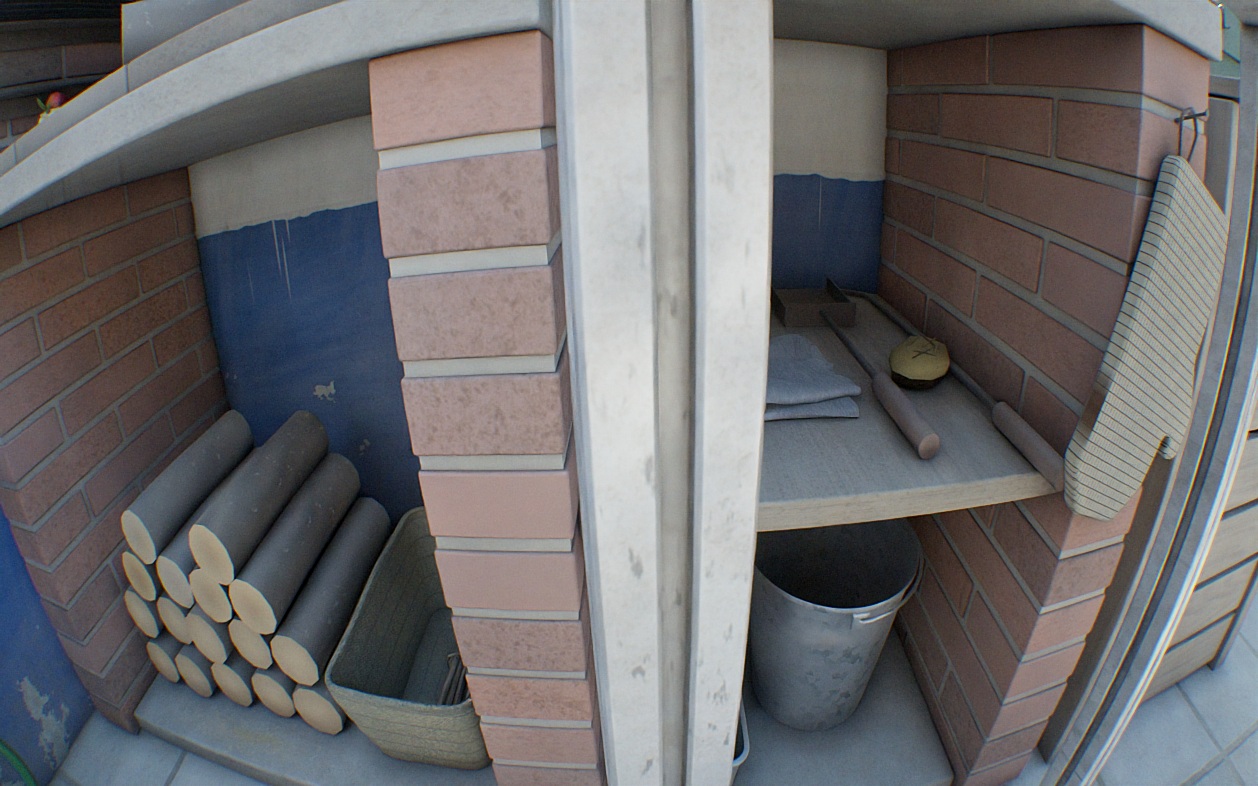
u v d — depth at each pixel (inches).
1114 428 14.06
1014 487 17.21
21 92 14.47
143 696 24.60
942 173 25.93
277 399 38.76
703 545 4.91
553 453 15.17
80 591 20.69
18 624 17.77
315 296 36.10
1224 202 12.56
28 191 11.29
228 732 24.37
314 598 26.00
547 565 16.44
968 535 24.40
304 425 31.12
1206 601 20.37
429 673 30.54
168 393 31.07
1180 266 12.20
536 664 17.87
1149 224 12.40
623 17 3.41
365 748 25.64
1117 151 13.09
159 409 30.01
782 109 32.54
